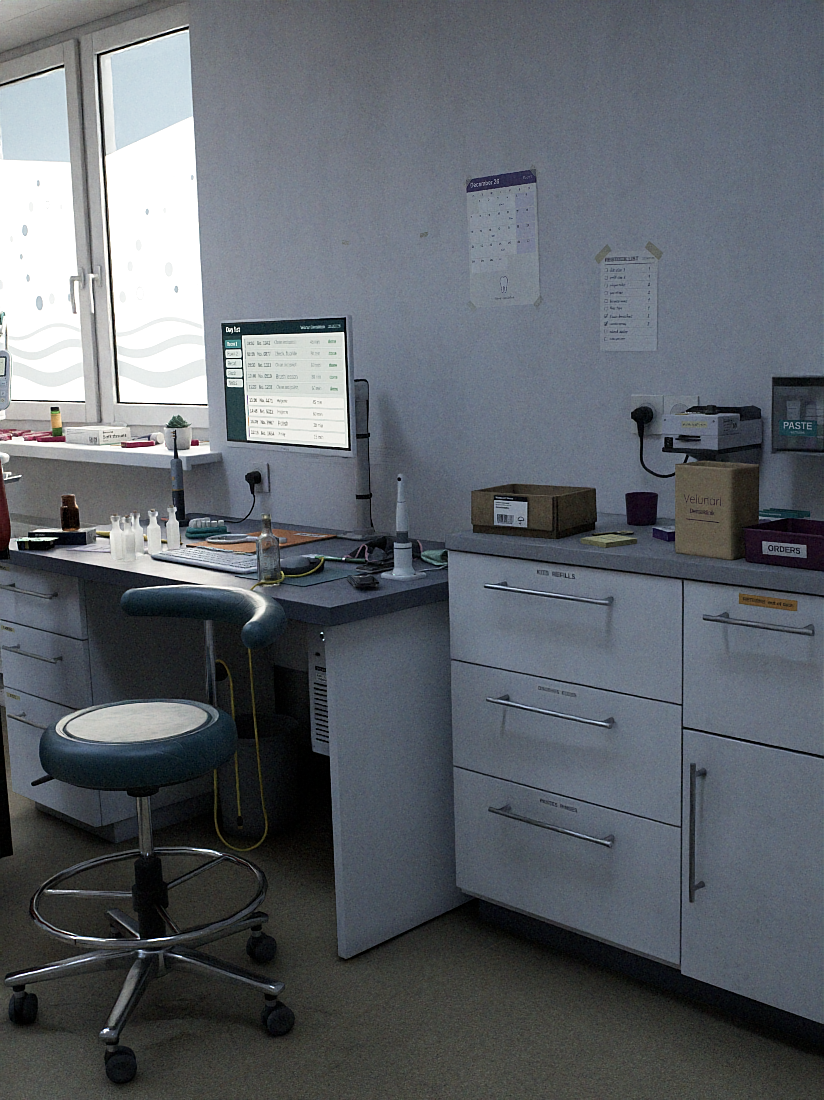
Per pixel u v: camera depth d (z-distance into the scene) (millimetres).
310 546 3334
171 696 3499
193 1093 2271
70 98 4581
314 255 3529
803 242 2562
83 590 3281
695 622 2345
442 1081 2288
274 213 3617
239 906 3025
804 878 2260
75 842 3439
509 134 3022
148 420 4509
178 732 2402
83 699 3324
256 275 3704
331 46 3379
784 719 2246
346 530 3587
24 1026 2509
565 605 2545
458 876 2849
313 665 2797
